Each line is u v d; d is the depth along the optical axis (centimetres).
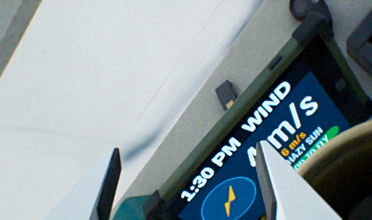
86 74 51.4
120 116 64.3
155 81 65.2
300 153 43.4
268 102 36.2
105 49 51.1
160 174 59.6
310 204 11.2
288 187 11.9
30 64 43.5
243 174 41.5
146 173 60.9
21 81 44.1
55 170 61.2
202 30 65.3
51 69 46.2
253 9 74.1
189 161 37.6
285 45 34.3
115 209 63.2
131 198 49.6
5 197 56.3
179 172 38.0
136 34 53.7
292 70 34.9
